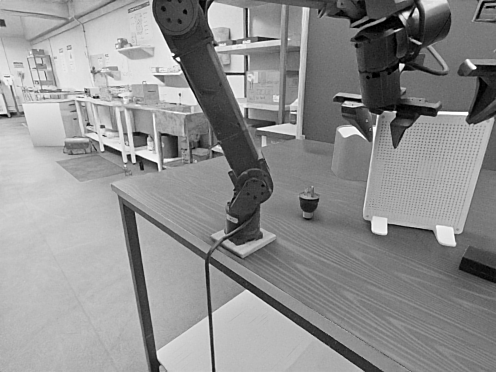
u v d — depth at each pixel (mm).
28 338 1389
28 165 4137
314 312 363
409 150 514
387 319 350
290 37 2257
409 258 468
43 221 2521
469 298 383
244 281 474
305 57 1254
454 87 918
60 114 5127
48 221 2521
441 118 510
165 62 3966
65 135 5253
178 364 1020
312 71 1255
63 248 2122
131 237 849
